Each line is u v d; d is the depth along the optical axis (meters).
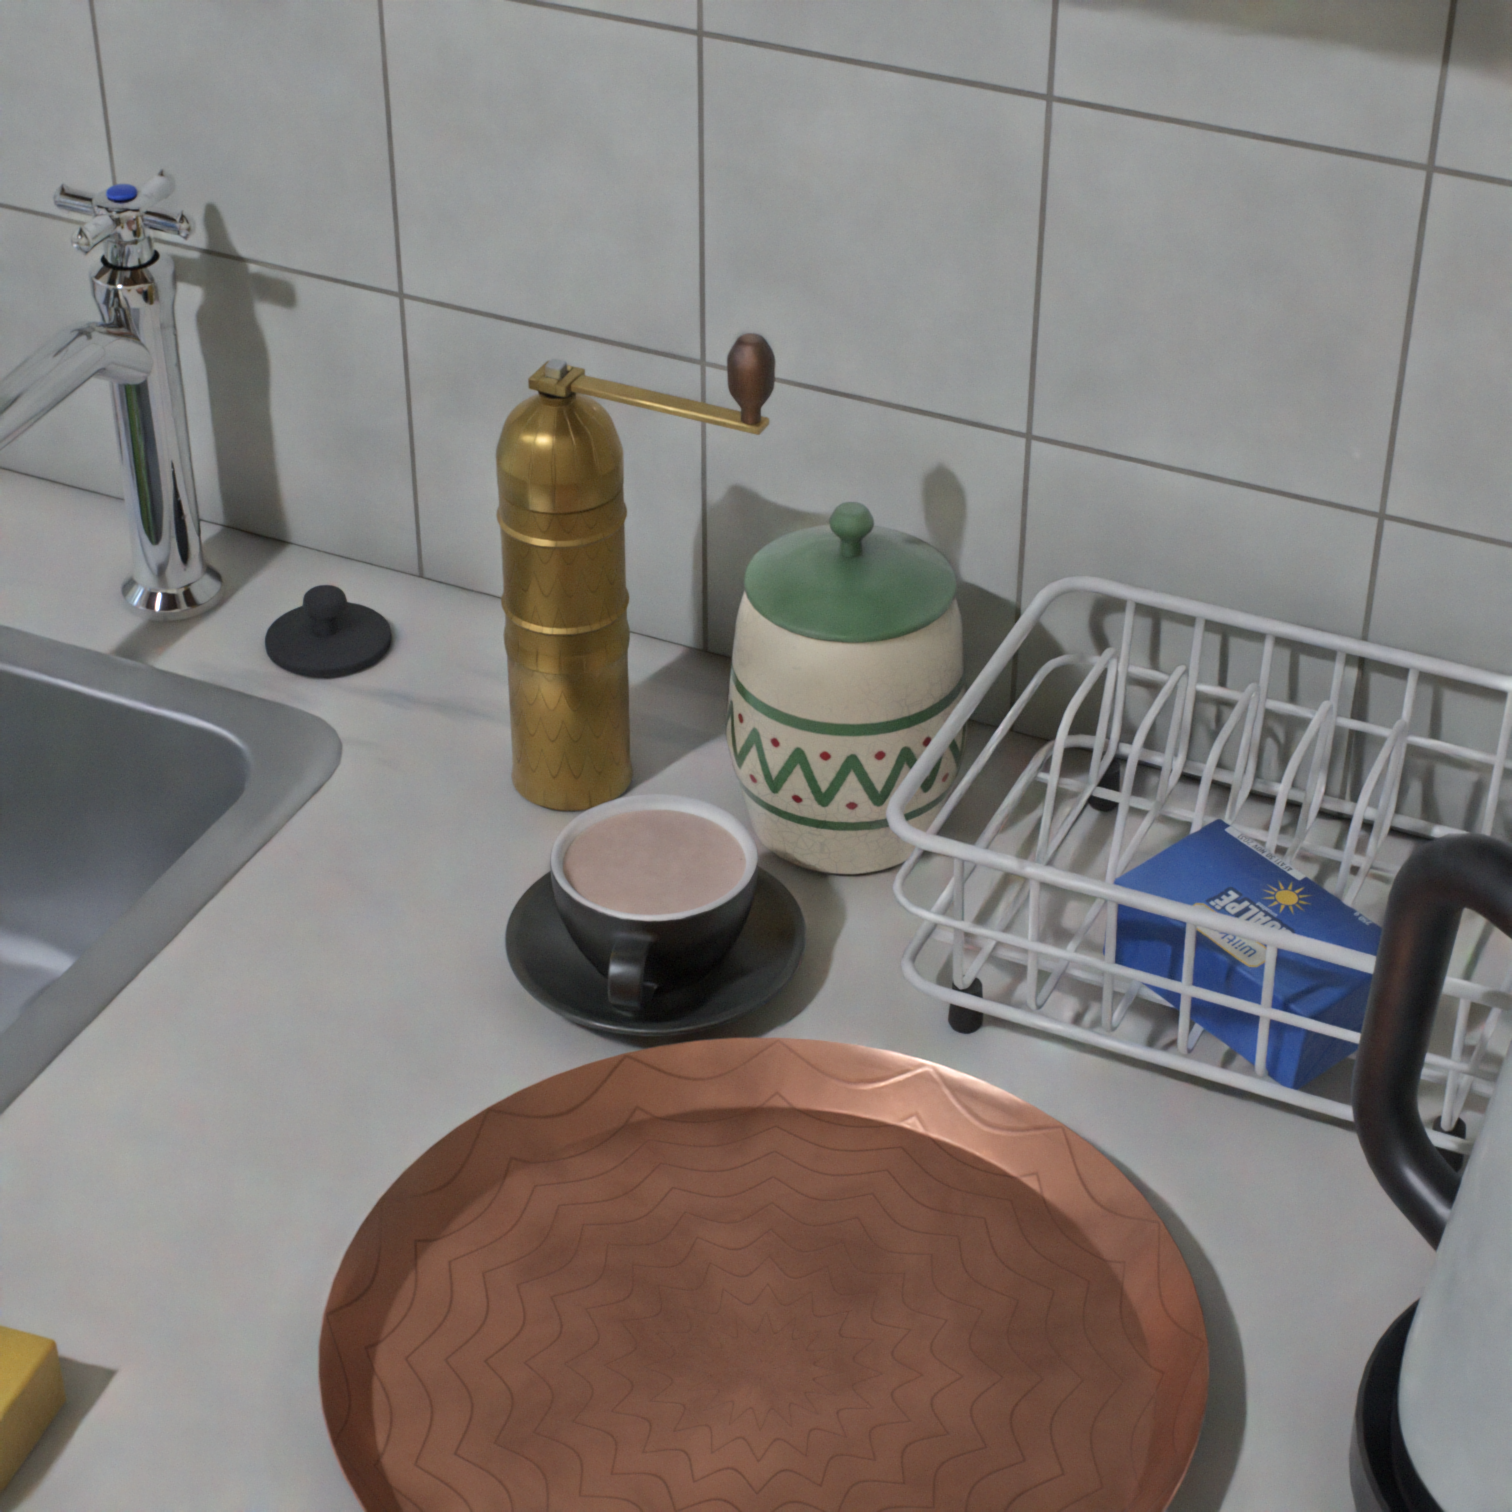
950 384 1.285
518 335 1.368
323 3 1.317
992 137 1.215
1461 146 1.135
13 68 1.410
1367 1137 1.048
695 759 1.352
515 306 1.360
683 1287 1.090
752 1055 1.167
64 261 1.460
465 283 1.365
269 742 1.359
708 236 1.297
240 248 1.410
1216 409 1.238
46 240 1.458
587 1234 1.111
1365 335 1.192
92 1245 1.108
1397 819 1.278
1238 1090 1.177
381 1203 1.096
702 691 1.395
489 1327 1.074
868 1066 1.162
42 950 1.484
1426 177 1.147
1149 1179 1.137
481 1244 1.107
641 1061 1.161
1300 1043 1.130
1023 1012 1.176
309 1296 1.088
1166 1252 1.080
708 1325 1.075
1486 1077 1.091
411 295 1.382
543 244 1.336
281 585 1.467
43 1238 1.111
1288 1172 1.140
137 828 1.423
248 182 1.387
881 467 1.323
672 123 1.275
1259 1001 1.138
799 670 1.221
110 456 1.517
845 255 1.273
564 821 1.315
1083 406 1.263
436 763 1.349
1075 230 1.221
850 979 1.230
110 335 1.343
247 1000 1.219
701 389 1.341
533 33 1.280
